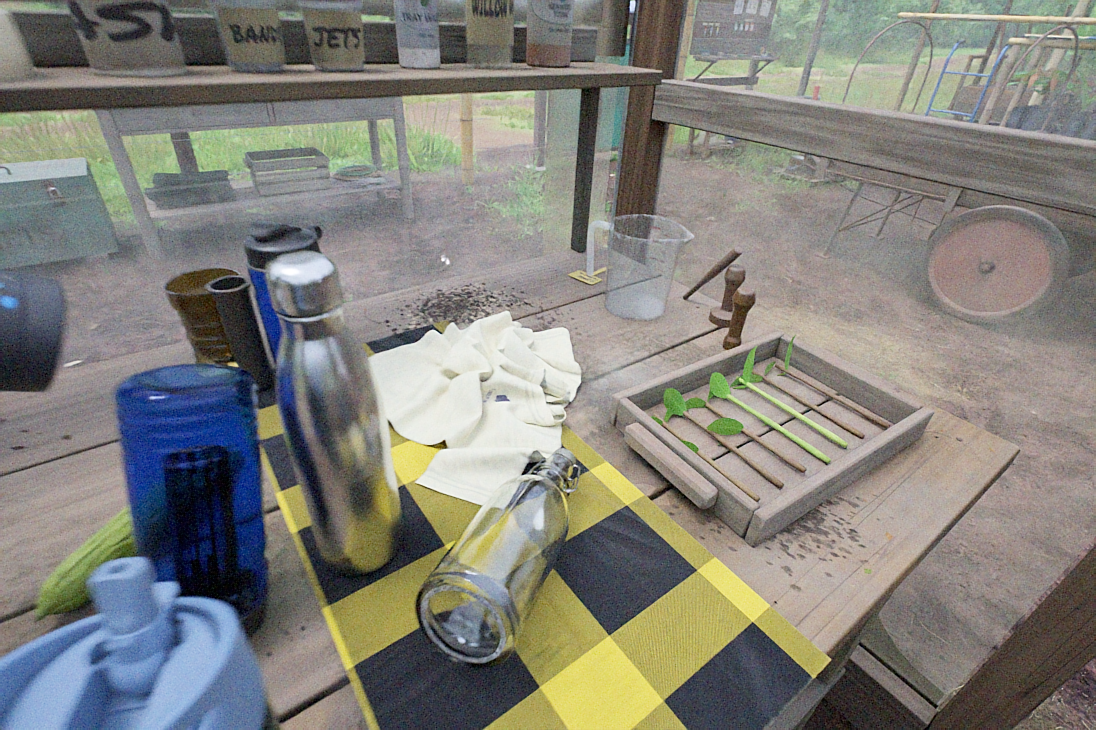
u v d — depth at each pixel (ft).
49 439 1.850
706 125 3.139
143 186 12.934
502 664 1.265
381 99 10.478
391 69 2.216
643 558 1.528
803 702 2.774
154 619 0.618
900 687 3.302
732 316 2.458
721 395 2.126
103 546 1.365
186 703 0.510
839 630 1.376
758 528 1.535
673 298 2.979
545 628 1.343
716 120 3.076
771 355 2.443
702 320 2.773
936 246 8.696
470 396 1.943
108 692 0.623
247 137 18.341
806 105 2.651
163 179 9.584
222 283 1.943
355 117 10.367
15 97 1.438
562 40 2.530
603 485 1.760
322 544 1.377
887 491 1.798
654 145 3.591
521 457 1.749
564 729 1.155
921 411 1.963
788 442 1.949
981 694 2.817
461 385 1.979
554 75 2.353
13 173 8.581
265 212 11.831
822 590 1.472
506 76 2.226
